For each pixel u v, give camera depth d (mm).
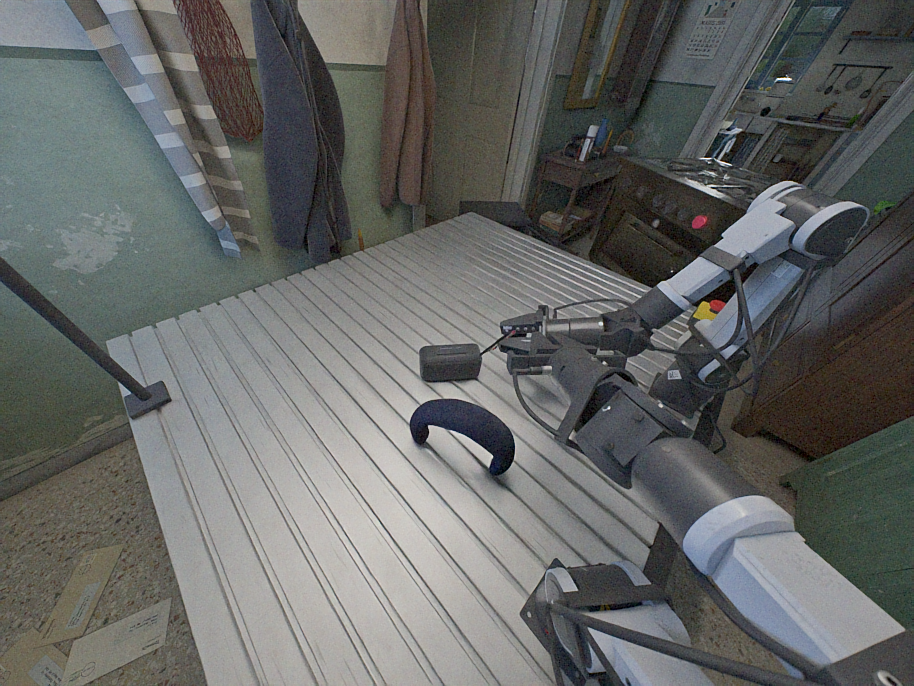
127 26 643
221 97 882
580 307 883
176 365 636
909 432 911
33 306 399
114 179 833
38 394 961
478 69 2034
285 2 761
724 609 154
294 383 622
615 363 375
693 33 2421
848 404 1109
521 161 2138
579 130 2375
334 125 1049
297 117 879
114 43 667
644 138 2941
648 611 269
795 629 128
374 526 445
